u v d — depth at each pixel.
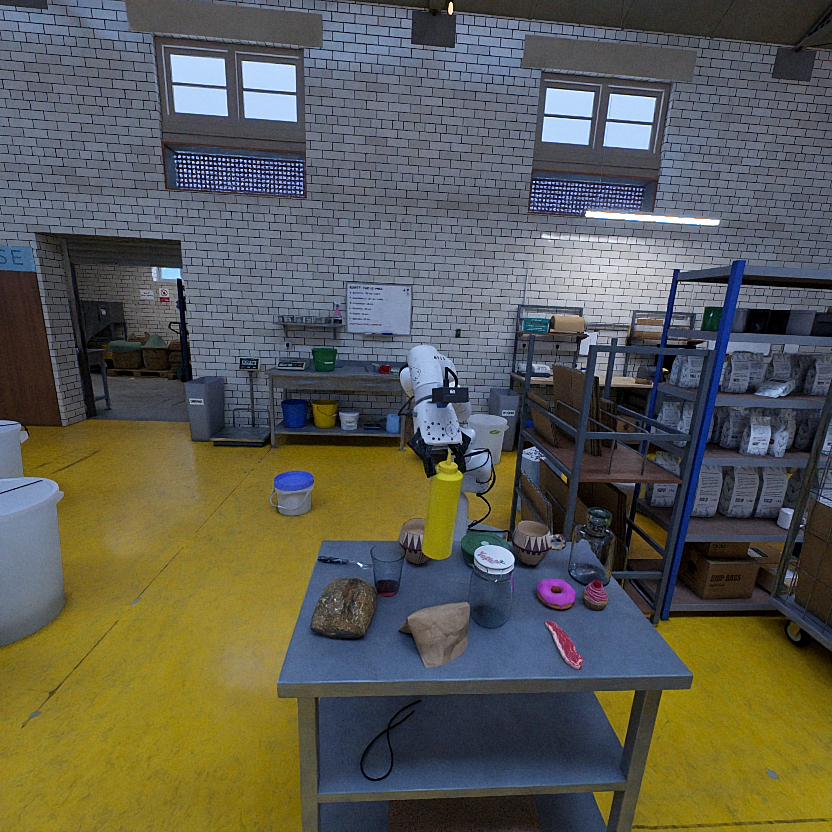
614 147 5.021
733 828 1.376
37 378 5.109
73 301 5.372
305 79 4.554
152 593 2.350
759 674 1.993
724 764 1.576
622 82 4.823
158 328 9.653
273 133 4.702
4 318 4.921
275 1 4.369
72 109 4.482
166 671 1.860
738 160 5.045
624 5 4.428
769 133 4.994
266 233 4.901
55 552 2.108
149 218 4.783
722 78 4.818
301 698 0.911
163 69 4.507
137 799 1.379
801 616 2.107
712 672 1.992
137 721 1.634
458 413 1.228
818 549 2.056
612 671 0.916
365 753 1.079
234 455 4.547
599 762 1.083
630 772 1.030
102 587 2.380
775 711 1.804
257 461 4.404
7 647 1.947
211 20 4.370
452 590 1.160
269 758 1.523
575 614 1.088
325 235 4.948
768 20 4.547
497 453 4.616
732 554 2.370
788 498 2.474
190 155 4.878
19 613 1.966
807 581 2.132
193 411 4.844
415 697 1.242
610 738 1.147
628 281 5.310
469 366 5.442
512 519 3.027
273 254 4.961
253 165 4.977
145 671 1.855
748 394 2.170
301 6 4.394
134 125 4.554
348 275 5.073
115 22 4.324
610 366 2.796
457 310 5.259
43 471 3.904
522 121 4.791
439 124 4.744
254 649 2.001
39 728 1.590
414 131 4.745
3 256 4.772
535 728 1.165
